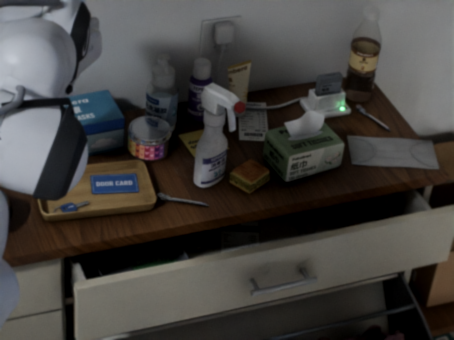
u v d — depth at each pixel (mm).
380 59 2535
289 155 2170
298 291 2199
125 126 2308
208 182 2169
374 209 2337
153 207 2123
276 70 2446
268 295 2174
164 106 2247
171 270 2036
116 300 2032
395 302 2503
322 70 2493
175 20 2272
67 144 1362
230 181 2192
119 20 2224
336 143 2216
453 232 2263
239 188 2185
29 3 1669
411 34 2523
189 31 2301
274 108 2386
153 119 2243
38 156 1351
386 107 2432
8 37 1408
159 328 2296
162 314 2098
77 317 2024
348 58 2499
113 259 2199
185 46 2321
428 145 2337
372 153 2299
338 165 2250
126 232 2064
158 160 2224
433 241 2257
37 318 2118
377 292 2543
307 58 2457
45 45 1403
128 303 2048
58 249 2017
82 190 2139
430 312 2632
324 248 2149
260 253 2093
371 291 2539
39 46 1398
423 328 2400
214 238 2253
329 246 2151
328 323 2504
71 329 2677
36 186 1366
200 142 2129
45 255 2014
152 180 2183
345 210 2371
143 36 2268
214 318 2418
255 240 2276
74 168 1369
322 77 2345
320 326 2348
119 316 2060
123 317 2066
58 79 1415
